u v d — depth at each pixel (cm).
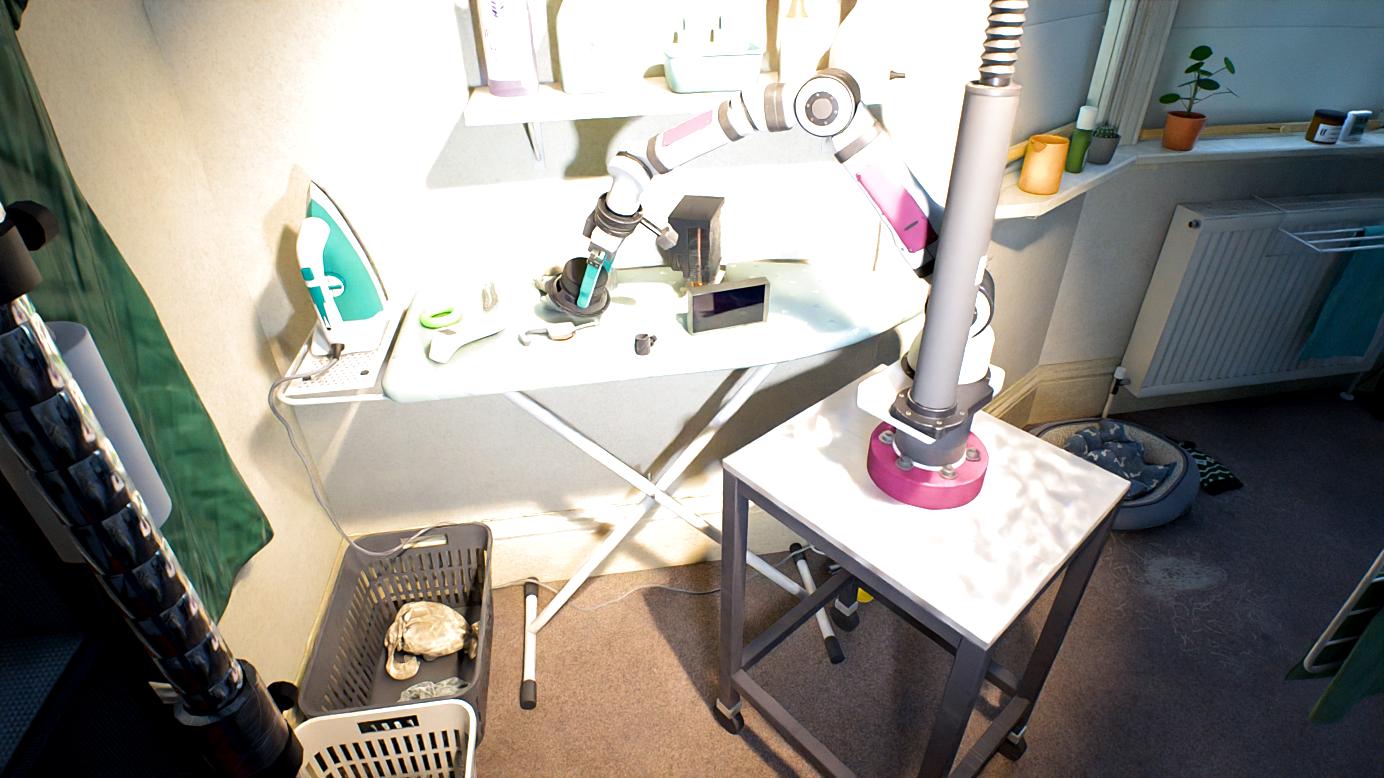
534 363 110.9
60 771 30.9
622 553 182.0
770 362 114.5
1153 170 193.8
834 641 162.6
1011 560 91.7
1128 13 164.0
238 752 32.1
